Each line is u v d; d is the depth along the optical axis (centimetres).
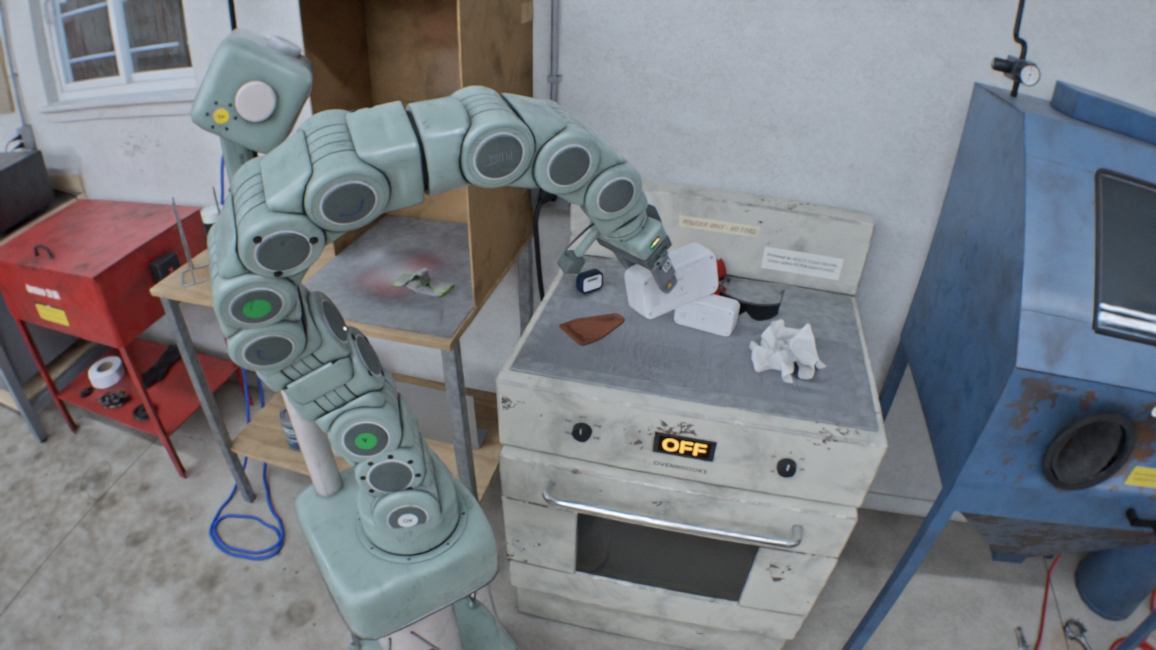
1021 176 94.8
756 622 142.2
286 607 170.2
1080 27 110.9
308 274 156.9
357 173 52.9
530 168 62.8
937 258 136.2
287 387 74.5
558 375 121.8
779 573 129.6
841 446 109.4
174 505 198.1
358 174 53.0
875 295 165.5
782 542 116.5
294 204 53.0
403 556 95.8
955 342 119.1
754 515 121.1
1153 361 85.7
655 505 126.0
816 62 136.1
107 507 193.0
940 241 135.3
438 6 148.2
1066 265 90.5
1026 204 92.7
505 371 123.0
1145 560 144.7
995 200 105.7
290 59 64.8
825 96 140.0
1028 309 91.3
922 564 187.6
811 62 136.4
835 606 176.3
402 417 88.4
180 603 165.8
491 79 128.4
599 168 66.9
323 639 162.7
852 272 148.2
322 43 139.0
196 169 198.4
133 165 204.7
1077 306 89.6
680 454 119.5
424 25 151.9
